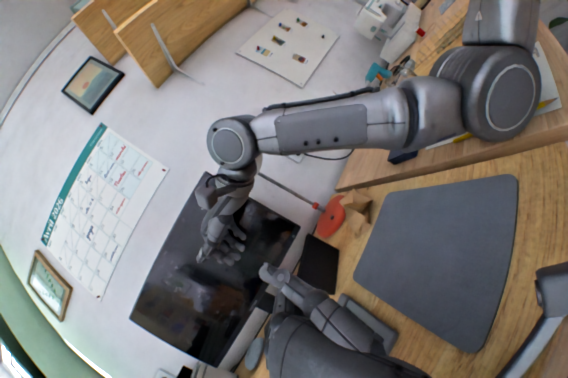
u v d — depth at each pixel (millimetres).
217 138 205
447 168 231
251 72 668
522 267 79
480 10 85
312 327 104
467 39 119
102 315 440
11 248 373
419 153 287
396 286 194
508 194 113
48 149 479
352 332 92
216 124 200
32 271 382
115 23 460
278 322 116
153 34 428
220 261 334
